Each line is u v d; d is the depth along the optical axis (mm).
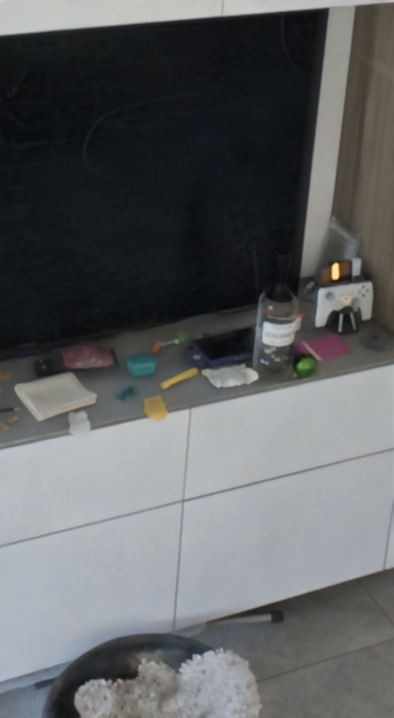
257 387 2842
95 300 2905
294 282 3128
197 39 2774
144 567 2879
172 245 2939
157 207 2885
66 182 2766
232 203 2967
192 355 2917
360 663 3080
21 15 2285
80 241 2833
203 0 2426
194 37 2769
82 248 2842
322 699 2971
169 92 2792
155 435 2757
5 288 2797
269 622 3191
